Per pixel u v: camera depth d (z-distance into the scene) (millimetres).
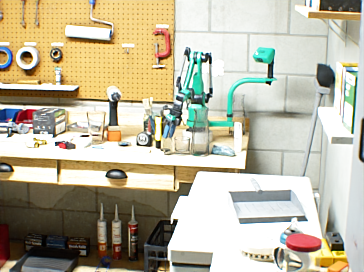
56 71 3286
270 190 2322
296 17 3132
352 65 1599
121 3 3208
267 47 3185
